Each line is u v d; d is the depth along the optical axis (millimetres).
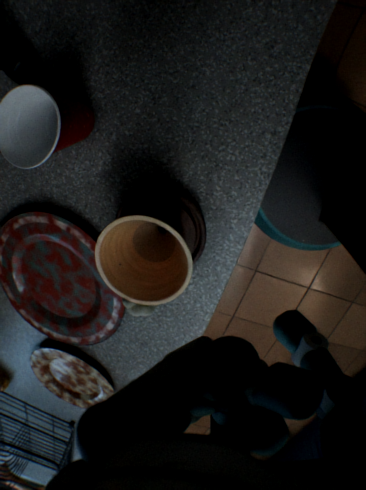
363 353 1488
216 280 379
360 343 1460
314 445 1600
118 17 262
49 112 290
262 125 293
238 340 89
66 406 595
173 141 316
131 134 319
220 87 283
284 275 1358
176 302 404
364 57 910
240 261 1365
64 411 610
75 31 274
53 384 536
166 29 262
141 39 270
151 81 291
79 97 308
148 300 291
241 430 105
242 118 294
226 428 110
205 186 332
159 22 260
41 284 428
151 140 319
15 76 288
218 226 349
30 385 588
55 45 283
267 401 93
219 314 1507
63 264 403
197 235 339
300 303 1408
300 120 839
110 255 292
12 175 364
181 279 281
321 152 868
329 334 1462
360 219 679
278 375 95
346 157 823
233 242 354
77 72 295
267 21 244
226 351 85
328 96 835
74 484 55
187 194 339
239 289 1427
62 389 541
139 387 70
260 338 1536
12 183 369
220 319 1520
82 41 278
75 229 361
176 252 309
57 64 293
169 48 272
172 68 281
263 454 98
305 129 848
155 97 298
